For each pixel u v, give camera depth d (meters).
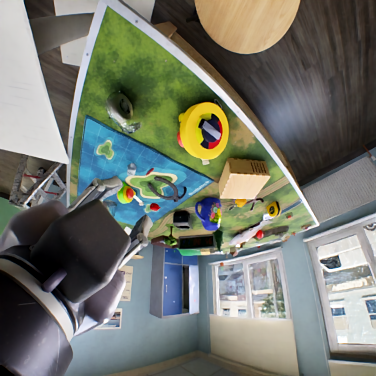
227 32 0.343
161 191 0.620
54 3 0.490
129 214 0.814
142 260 2.524
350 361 0.857
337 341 1.049
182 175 0.536
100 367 1.316
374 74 0.761
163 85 0.283
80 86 0.257
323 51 0.735
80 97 0.278
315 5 0.536
